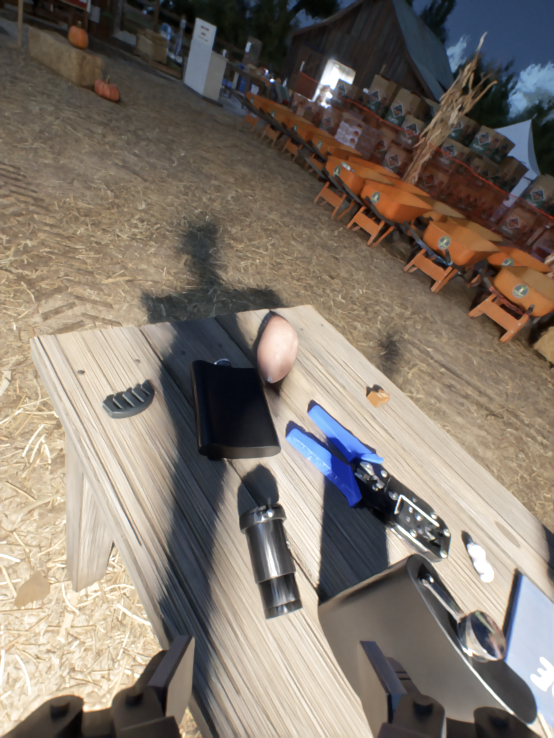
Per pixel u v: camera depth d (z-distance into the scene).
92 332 0.409
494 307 3.576
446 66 16.390
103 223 2.124
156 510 0.292
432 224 3.668
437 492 0.443
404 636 0.209
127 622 0.820
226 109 8.271
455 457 0.513
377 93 11.986
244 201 3.583
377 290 3.235
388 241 4.756
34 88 3.552
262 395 0.405
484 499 0.470
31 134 2.668
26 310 1.387
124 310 1.619
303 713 0.234
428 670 0.200
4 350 1.218
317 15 29.942
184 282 2.004
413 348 2.601
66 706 0.089
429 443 0.513
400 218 4.108
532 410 2.626
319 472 0.390
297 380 0.497
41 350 0.363
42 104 3.281
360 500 0.376
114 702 0.093
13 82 3.436
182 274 2.060
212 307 1.931
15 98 3.117
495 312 3.568
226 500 0.322
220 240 2.641
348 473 0.385
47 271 1.605
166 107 5.538
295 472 0.377
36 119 2.938
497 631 0.183
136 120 4.213
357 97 11.679
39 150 2.516
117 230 2.130
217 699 0.223
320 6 28.646
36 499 0.929
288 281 2.593
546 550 0.445
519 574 0.398
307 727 0.230
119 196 2.490
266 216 3.531
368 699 0.118
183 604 0.252
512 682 0.181
